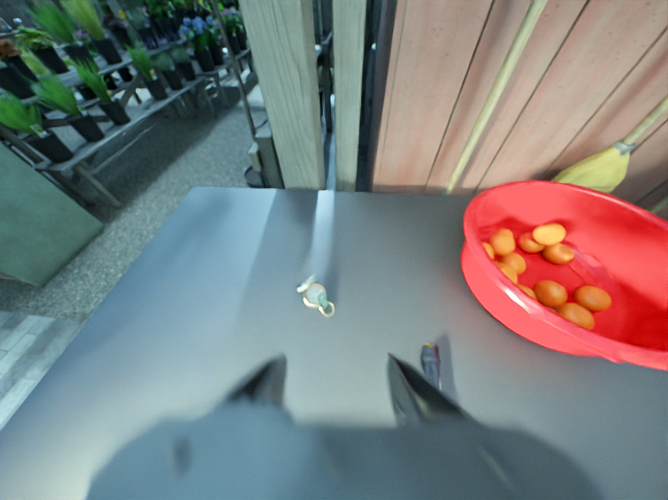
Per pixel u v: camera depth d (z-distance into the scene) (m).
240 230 0.639
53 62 1.882
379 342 0.433
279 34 0.505
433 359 0.386
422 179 0.862
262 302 0.497
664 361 0.276
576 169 0.676
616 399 0.362
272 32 0.504
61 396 0.400
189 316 0.484
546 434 0.340
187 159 2.385
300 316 0.473
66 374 0.422
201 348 0.441
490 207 0.521
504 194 0.508
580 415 0.352
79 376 0.419
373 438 0.055
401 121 0.707
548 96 0.607
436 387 0.101
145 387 0.403
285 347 0.435
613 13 0.479
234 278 0.539
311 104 0.622
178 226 0.661
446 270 0.527
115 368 0.425
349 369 0.406
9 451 0.355
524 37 0.475
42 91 1.540
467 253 0.473
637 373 0.383
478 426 0.057
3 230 1.264
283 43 0.517
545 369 0.393
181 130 2.847
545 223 0.497
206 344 0.445
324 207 0.685
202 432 0.057
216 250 0.597
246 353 0.431
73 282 1.460
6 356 1.180
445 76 0.603
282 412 0.064
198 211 0.699
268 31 0.503
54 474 0.336
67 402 0.394
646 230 0.430
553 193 0.503
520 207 0.541
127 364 0.429
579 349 0.356
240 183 2.068
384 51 0.841
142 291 0.528
